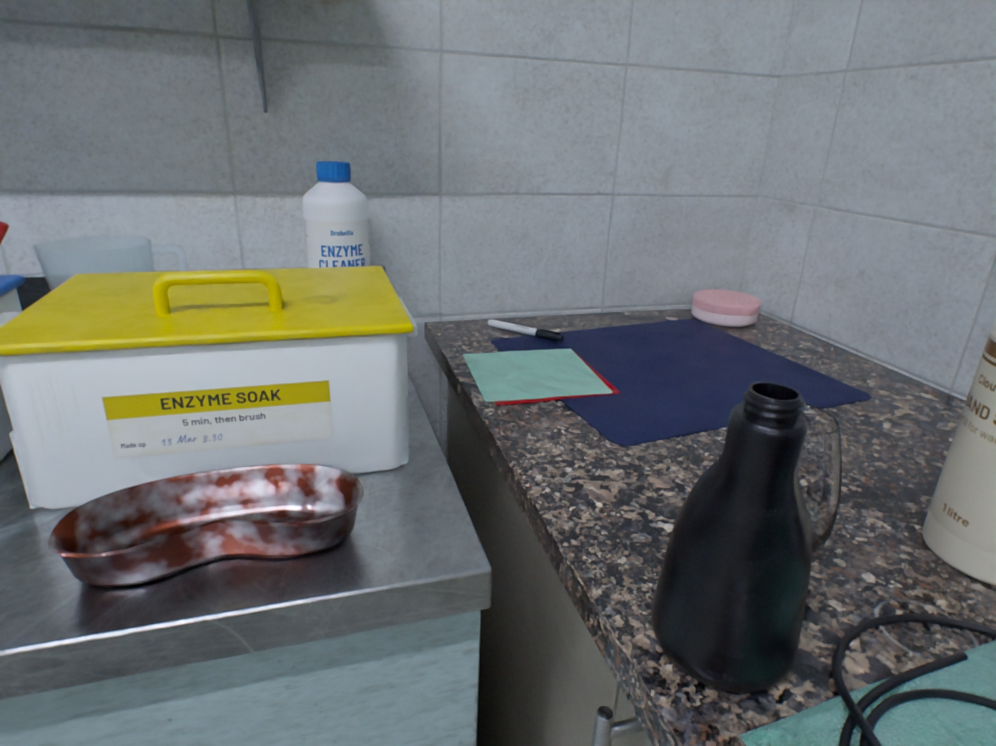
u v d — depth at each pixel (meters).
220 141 0.856
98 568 0.403
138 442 0.496
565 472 0.584
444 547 0.474
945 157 0.798
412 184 0.950
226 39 0.815
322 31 0.843
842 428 0.696
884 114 0.877
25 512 0.495
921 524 0.527
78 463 0.489
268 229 0.914
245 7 0.808
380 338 0.523
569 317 1.063
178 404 0.494
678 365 0.861
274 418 0.521
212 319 0.512
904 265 0.864
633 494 0.554
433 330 0.968
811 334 1.035
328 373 0.521
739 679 0.346
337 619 0.429
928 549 0.495
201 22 0.801
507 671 0.816
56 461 0.483
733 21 1.003
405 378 0.554
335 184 0.811
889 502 0.557
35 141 0.796
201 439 0.510
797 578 0.330
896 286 0.878
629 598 0.430
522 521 0.704
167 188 0.858
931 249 0.825
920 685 0.369
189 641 0.402
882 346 0.907
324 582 0.434
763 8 1.009
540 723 0.693
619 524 0.511
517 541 0.728
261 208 0.901
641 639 0.396
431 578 0.442
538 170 0.999
